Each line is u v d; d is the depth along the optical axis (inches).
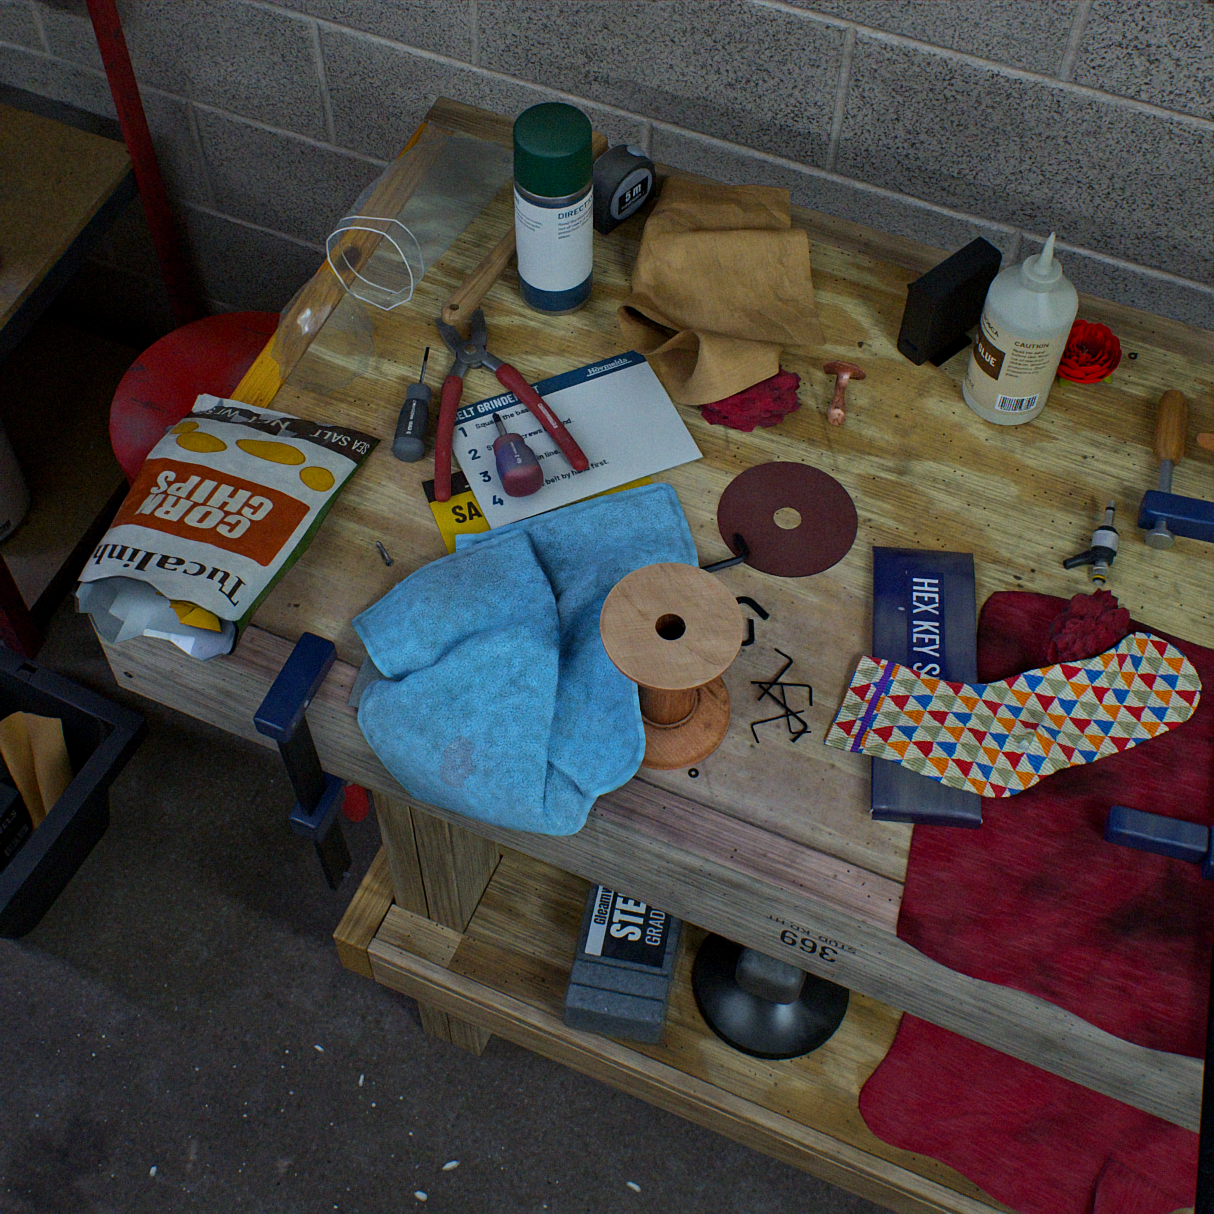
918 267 65.98
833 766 54.50
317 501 59.04
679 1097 69.49
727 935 56.88
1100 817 53.39
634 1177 81.81
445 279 65.90
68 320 111.42
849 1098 68.29
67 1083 84.58
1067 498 59.99
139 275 105.23
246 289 101.43
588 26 75.22
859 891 52.24
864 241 66.75
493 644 54.92
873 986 55.14
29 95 95.80
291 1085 84.39
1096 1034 51.11
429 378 63.27
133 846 91.37
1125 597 57.76
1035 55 66.95
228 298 102.92
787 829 53.35
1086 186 70.70
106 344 107.23
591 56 76.46
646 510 59.60
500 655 54.85
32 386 105.49
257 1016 86.28
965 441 61.39
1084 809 53.54
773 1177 81.72
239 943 88.37
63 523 99.91
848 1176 68.24
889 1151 67.16
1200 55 63.99
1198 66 64.37
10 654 87.97
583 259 62.83
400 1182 81.82
